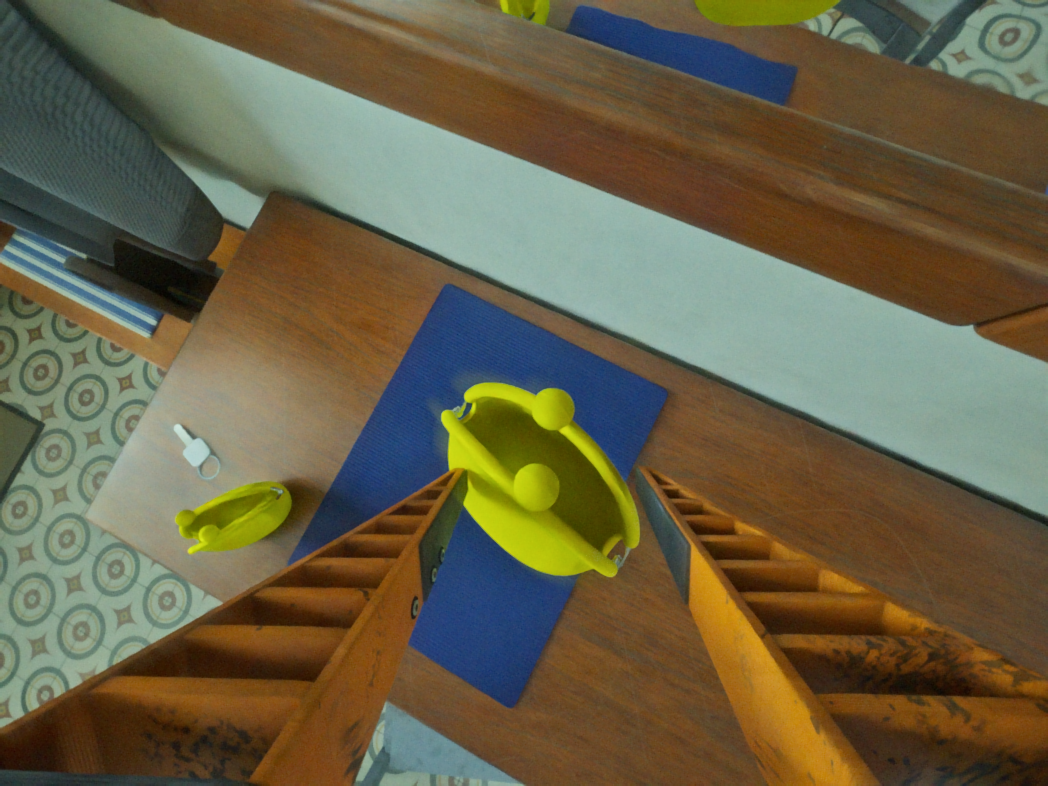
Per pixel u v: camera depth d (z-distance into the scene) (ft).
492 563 1.356
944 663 0.204
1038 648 1.217
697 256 0.844
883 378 0.964
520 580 1.342
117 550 4.284
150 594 4.191
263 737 0.191
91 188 1.383
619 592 1.326
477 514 0.556
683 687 1.274
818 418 1.403
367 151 1.065
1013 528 1.267
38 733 0.179
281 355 1.532
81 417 4.530
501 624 1.327
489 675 1.308
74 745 0.190
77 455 4.469
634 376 1.408
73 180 1.332
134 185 1.495
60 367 4.637
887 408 1.100
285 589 0.267
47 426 4.545
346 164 1.200
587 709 1.285
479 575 1.354
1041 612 1.230
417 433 1.437
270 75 0.933
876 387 1.019
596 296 1.280
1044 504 1.224
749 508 1.333
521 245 1.178
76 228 1.642
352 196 1.426
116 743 0.197
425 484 1.410
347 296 1.546
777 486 1.336
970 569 1.260
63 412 4.555
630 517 0.491
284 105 1.035
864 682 0.208
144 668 0.213
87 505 4.379
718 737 1.247
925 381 0.896
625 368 1.428
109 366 4.592
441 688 1.326
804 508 1.320
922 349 0.797
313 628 0.230
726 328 1.086
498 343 1.461
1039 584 1.241
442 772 2.801
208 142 1.584
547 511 0.445
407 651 1.350
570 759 1.269
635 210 0.795
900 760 0.174
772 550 0.311
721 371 1.401
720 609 0.258
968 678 0.205
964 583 1.256
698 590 0.297
